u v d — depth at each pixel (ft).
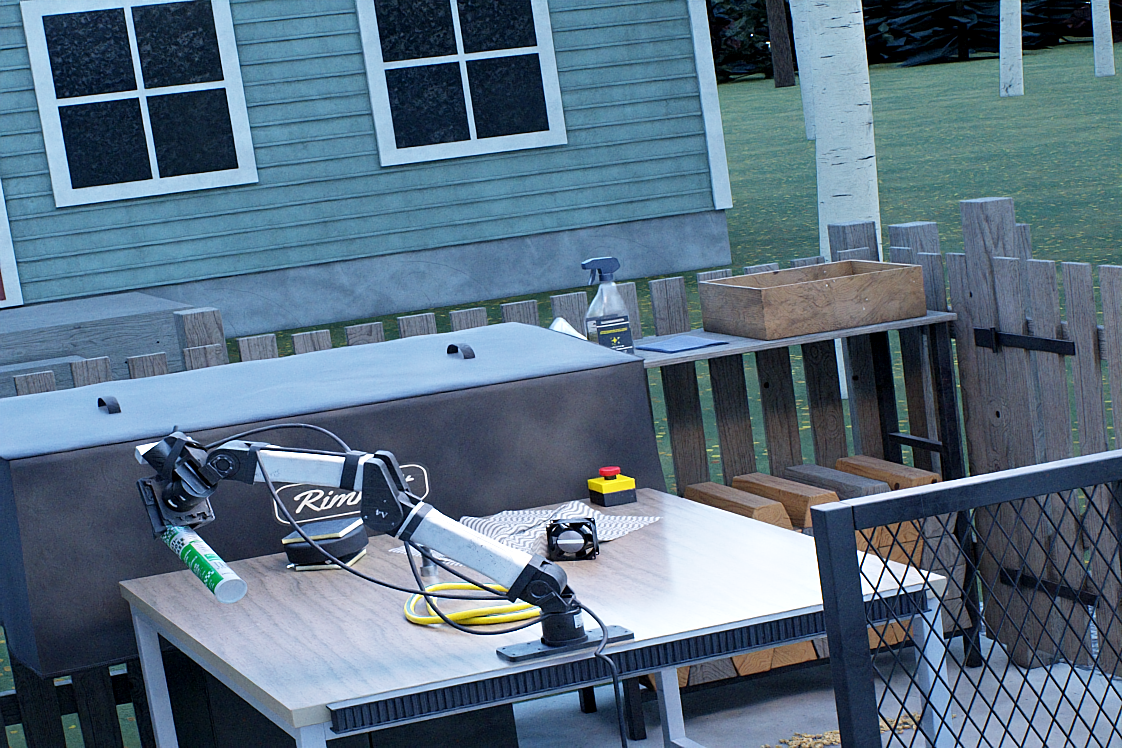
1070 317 16.690
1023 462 17.671
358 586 13.276
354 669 11.448
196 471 11.598
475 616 12.054
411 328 17.856
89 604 14.364
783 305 17.406
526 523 14.109
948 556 18.091
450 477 15.009
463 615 12.044
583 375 15.187
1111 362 16.337
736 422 18.884
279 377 15.843
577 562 13.270
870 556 12.615
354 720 10.856
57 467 14.142
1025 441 17.584
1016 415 17.626
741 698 18.332
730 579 12.450
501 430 15.075
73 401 15.672
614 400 15.302
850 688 8.449
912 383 19.025
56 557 14.238
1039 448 17.517
